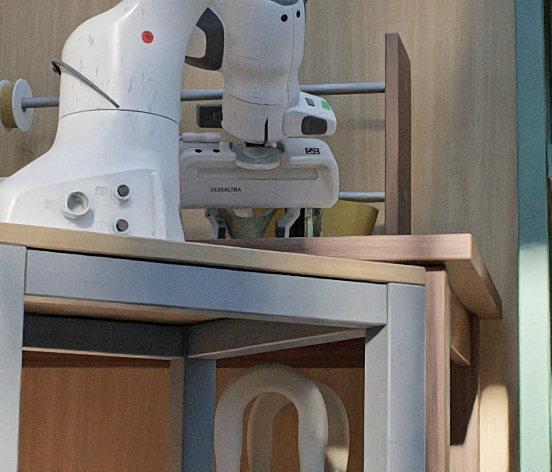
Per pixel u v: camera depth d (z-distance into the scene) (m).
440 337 1.551
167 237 1.255
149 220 1.252
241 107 1.644
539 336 1.692
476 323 2.000
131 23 1.289
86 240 1.068
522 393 1.684
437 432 1.534
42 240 1.051
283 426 2.112
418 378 1.195
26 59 2.304
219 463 1.700
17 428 1.021
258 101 1.634
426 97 2.154
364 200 2.054
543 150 1.730
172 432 1.525
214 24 1.631
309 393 1.695
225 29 1.630
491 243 2.095
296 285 1.153
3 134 2.289
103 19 1.293
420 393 1.193
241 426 1.703
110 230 1.237
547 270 1.704
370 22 2.193
